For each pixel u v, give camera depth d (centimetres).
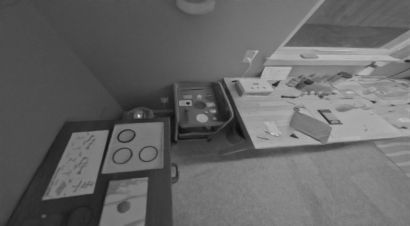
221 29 68.8
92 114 88.6
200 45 76.7
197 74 100.6
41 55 54.8
